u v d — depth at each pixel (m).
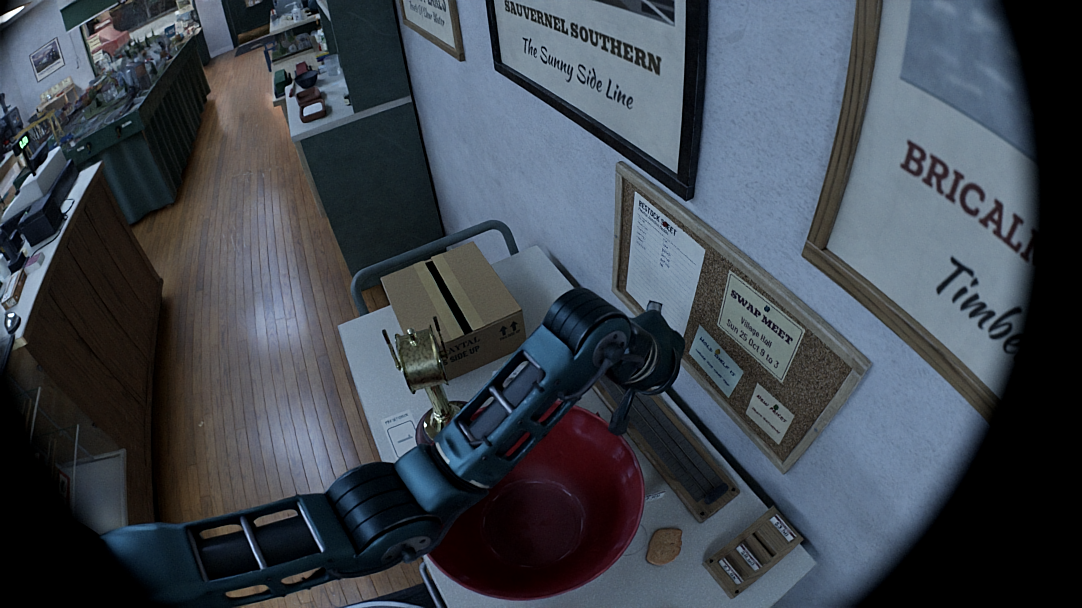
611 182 0.761
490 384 0.423
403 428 0.744
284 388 1.800
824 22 0.320
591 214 0.863
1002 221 0.198
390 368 0.852
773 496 0.558
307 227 2.728
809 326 0.426
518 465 0.646
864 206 0.336
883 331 0.342
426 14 1.352
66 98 5.607
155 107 3.042
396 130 1.940
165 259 2.617
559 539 0.557
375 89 1.813
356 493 0.350
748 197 0.488
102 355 1.352
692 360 0.679
